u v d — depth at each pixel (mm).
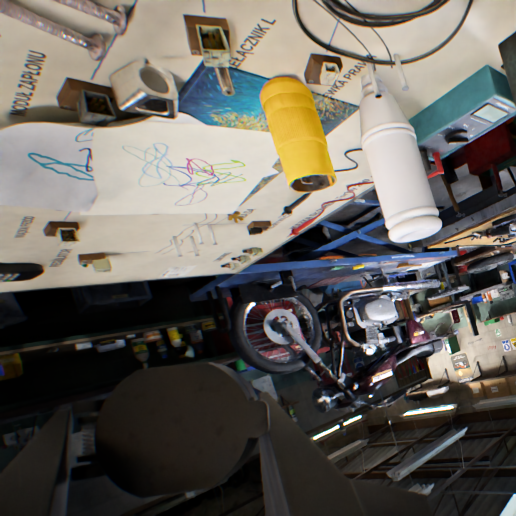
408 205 486
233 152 579
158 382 114
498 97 566
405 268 3913
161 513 6380
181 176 601
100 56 346
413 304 8692
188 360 4056
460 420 8682
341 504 115
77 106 396
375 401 5702
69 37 329
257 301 2653
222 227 845
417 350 3580
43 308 3340
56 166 466
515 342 7595
